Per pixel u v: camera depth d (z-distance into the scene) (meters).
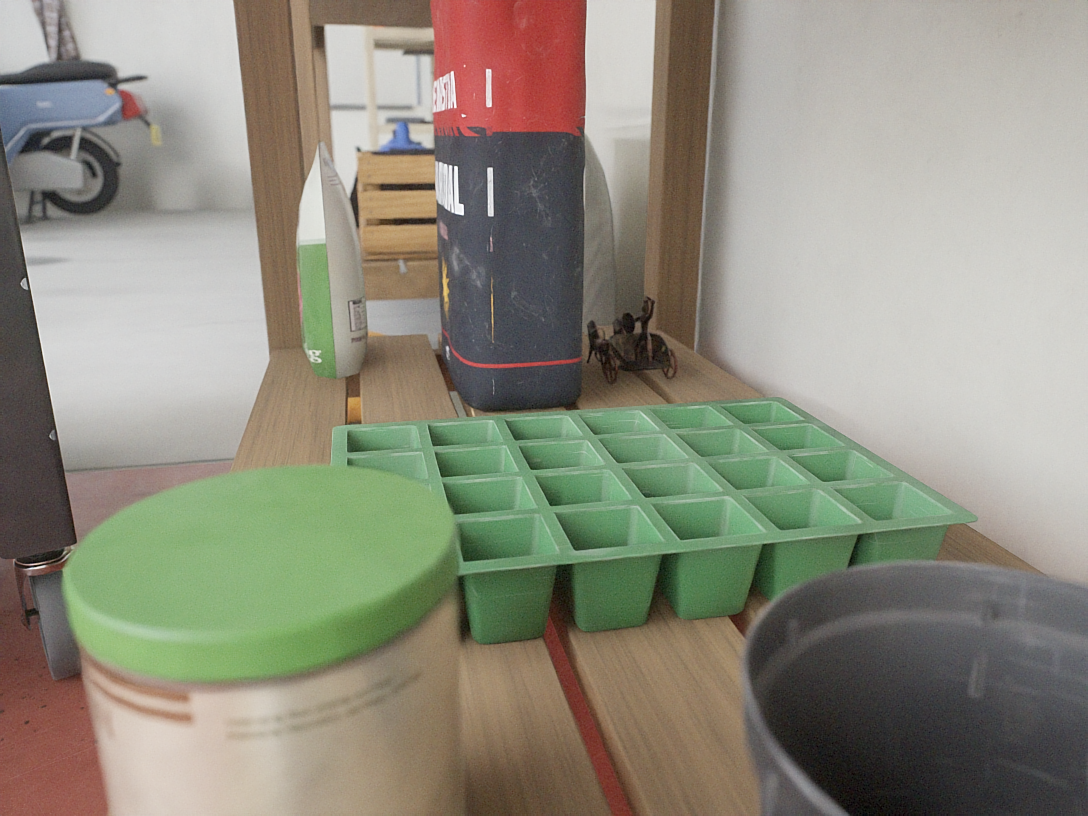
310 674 0.201
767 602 0.454
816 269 0.835
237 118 5.256
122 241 3.792
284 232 0.952
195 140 5.245
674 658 0.405
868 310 0.754
